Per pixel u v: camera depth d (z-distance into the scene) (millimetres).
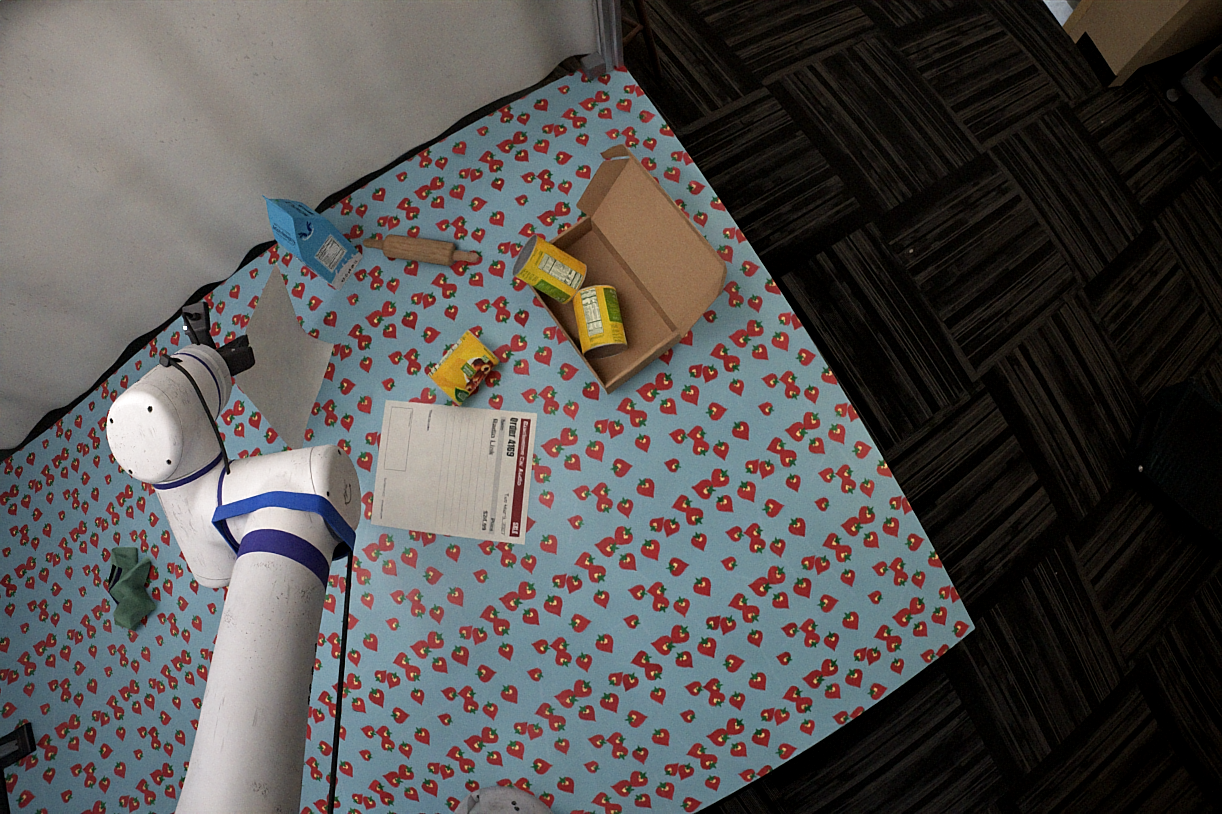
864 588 1044
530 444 1103
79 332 1004
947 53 2229
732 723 998
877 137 2131
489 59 1137
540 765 983
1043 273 2018
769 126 2139
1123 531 1813
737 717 1000
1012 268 2022
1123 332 1970
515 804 922
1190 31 1977
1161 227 2069
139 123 739
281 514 561
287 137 1004
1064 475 1864
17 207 709
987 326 1977
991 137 2140
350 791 963
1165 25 1805
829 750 1699
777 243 2041
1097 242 2048
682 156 1221
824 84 2181
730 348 1137
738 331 1143
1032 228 2057
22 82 594
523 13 1063
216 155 902
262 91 872
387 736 991
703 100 2164
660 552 1063
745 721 998
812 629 1031
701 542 1066
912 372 1946
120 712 979
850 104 2162
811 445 1098
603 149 1226
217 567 610
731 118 2146
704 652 1026
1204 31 2048
